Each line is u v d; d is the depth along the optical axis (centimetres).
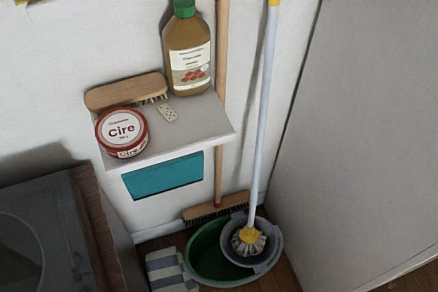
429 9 58.2
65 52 78.0
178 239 189.3
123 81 89.8
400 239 88.1
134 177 112.3
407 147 76.2
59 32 73.2
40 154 104.0
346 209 111.2
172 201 161.6
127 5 73.7
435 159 68.9
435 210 72.8
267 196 186.1
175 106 91.3
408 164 77.5
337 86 95.1
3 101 82.6
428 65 63.2
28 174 109.9
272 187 173.9
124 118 84.0
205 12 82.3
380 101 80.2
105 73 87.4
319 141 114.8
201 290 177.7
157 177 117.9
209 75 90.1
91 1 46.1
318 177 123.4
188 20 74.1
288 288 178.7
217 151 130.6
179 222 182.2
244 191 177.2
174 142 86.7
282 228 178.9
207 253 185.9
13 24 67.3
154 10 77.2
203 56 82.8
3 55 72.3
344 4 80.4
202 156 115.4
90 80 87.6
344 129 98.6
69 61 80.5
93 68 84.8
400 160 79.8
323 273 145.1
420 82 66.6
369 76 81.1
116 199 142.8
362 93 85.7
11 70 76.3
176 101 92.0
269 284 179.5
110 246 101.1
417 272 181.9
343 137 100.4
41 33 71.7
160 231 183.0
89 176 110.7
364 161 94.0
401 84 71.9
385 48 72.8
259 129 111.0
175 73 85.0
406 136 75.4
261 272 158.6
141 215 163.2
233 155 144.7
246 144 140.8
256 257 170.2
